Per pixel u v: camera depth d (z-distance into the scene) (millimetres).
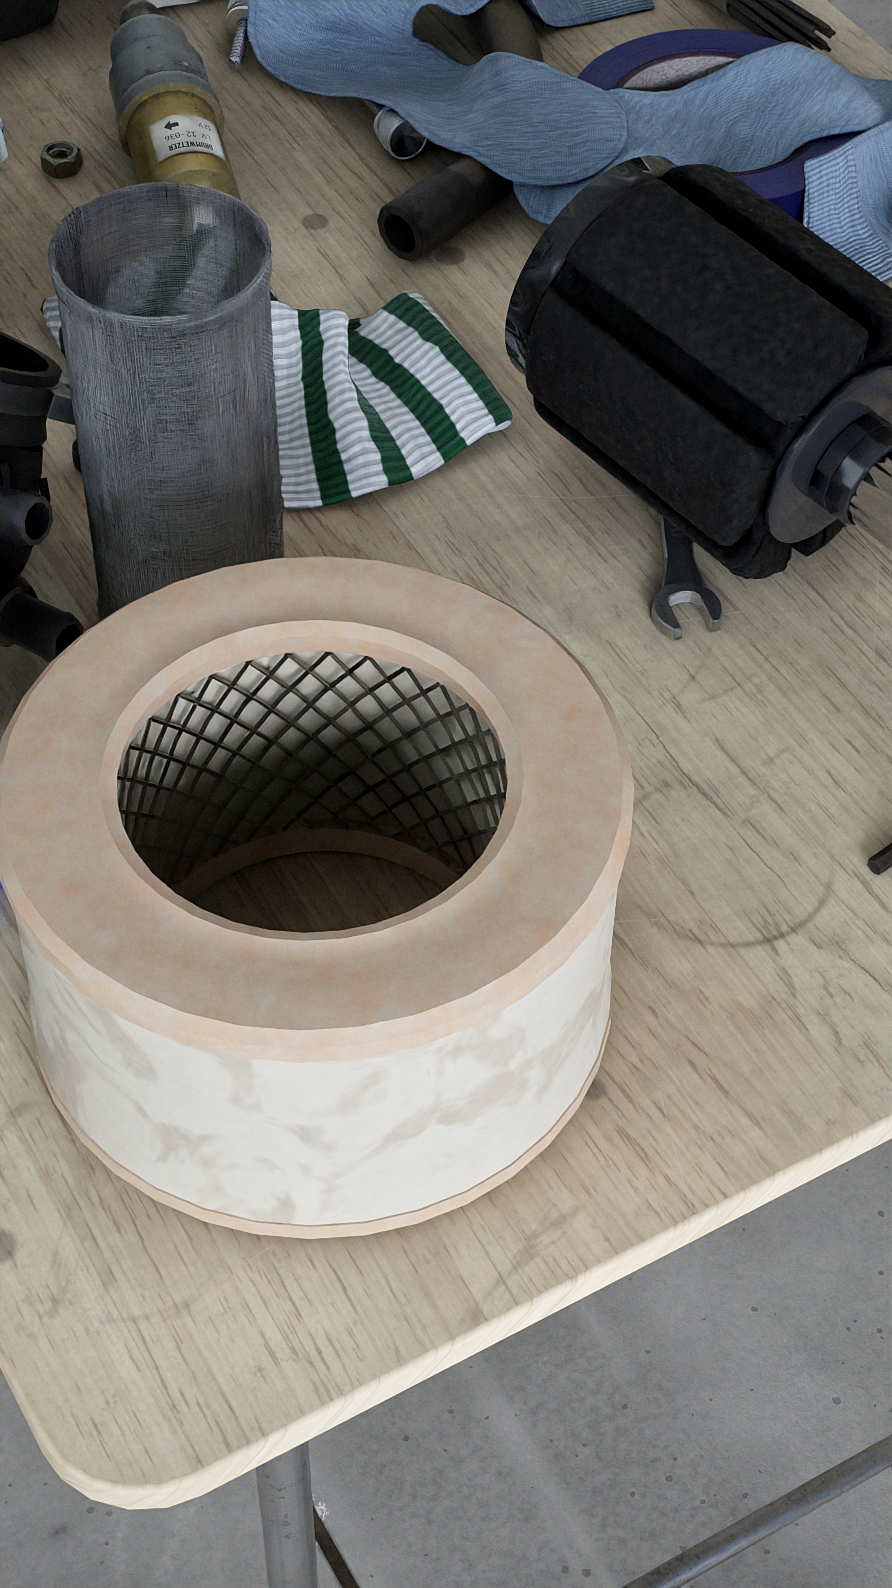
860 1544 1326
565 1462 1354
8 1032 688
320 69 990
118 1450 608
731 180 784
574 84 940
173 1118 616
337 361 841
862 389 751
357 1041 576
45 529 724
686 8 1027
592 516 827
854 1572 1316
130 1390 619
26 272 907
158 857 699
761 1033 692
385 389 855
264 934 593
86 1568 1312
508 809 620
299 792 712
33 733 633
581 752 631
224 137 964
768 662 785
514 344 804
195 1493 610
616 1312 1414
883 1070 684
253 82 988
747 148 939
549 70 949
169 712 658
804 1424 1371
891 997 700
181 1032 579
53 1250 644
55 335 872
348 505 829
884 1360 1397
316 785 715
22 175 946
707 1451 1360
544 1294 638
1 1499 1336
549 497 833
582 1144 667
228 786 704
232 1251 645
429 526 823
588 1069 669
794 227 771
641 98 945
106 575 759
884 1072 684
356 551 815
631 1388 1383
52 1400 617
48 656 749
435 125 940
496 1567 1315
